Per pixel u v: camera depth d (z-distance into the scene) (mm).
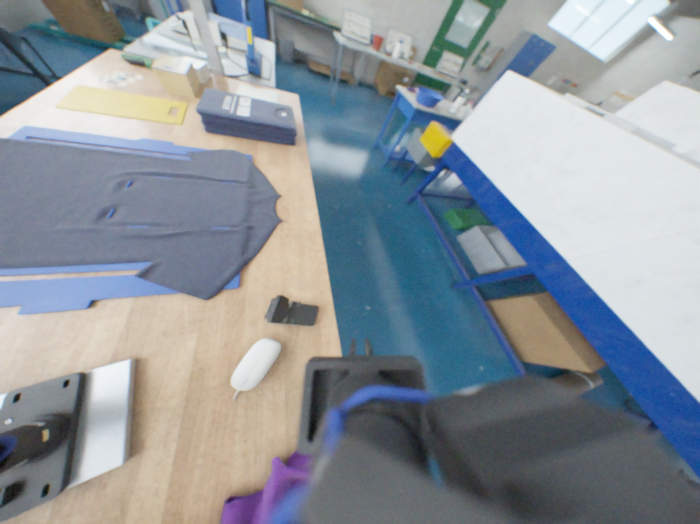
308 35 3853
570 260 894
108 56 857
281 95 1119
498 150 1168
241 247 496
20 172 453
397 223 1930
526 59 4460
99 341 336
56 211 426
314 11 3565
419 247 1816
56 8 1966
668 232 658
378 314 1317
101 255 401
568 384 1283
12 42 1484
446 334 1372
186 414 315
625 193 737
